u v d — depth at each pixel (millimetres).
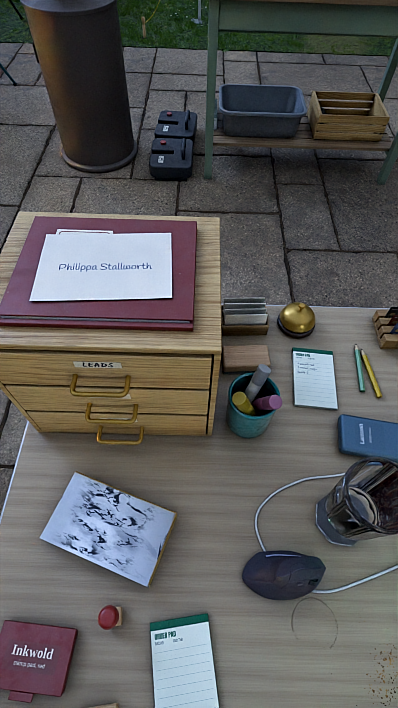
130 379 509
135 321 475
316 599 558
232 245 2075
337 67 3354
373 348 803
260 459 668
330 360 775
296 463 666
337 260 2031
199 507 623
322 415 717
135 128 2712
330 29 1780
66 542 565
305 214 2234
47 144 2579
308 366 766
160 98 2964
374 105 2357
